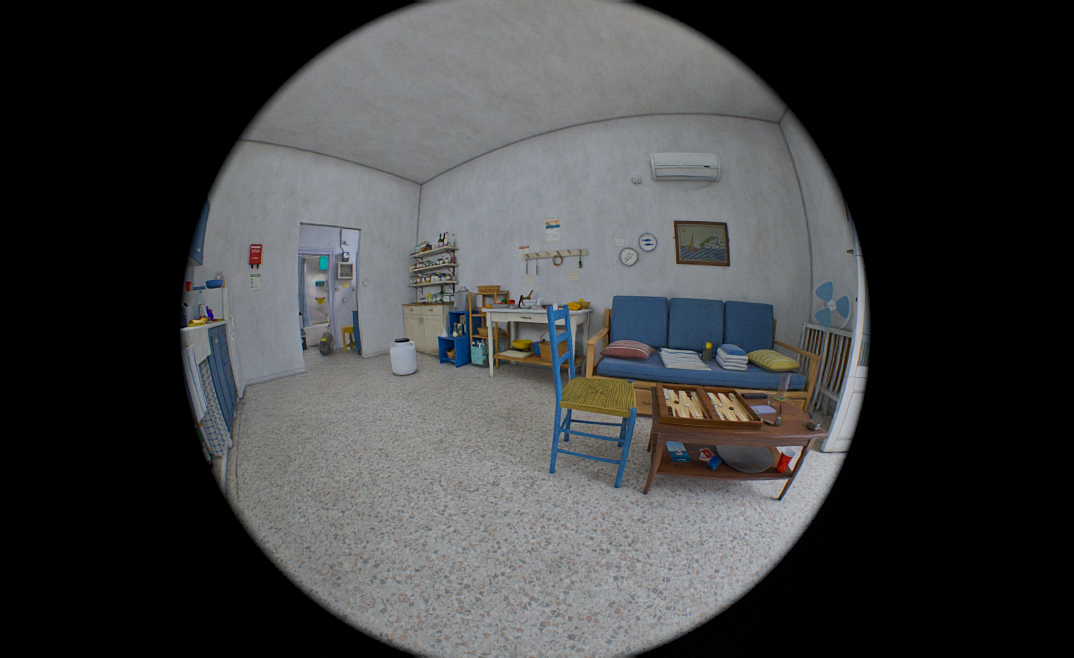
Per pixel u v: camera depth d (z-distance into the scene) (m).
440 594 0.396
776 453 0.641
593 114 2.016
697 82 1.053
